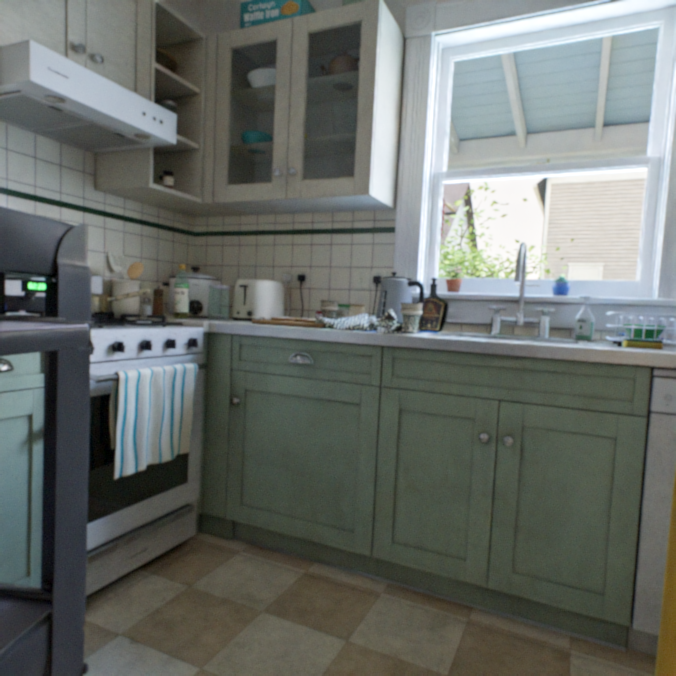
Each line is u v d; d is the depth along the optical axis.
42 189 2.056
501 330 2.189
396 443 1.792
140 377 1.673
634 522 1.496
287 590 1.814
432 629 1.633
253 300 2.291
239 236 2.735
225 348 2.086
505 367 1.635
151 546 1.880
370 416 1.830
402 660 1.483
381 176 2.178
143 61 2.067
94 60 1.865
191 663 1.431
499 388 1.638
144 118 1.912
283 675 1.401
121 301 2.288
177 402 1.842
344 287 2.489
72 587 0.530
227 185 2.379
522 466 1.626
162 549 1.932
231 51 2.339
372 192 2.101
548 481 1.596
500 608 1.730
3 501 1.417
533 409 1.598
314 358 1.924
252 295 2.292
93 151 2.228
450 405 1.707
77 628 0.543
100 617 1.618
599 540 1.543
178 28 2.301
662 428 1.455
